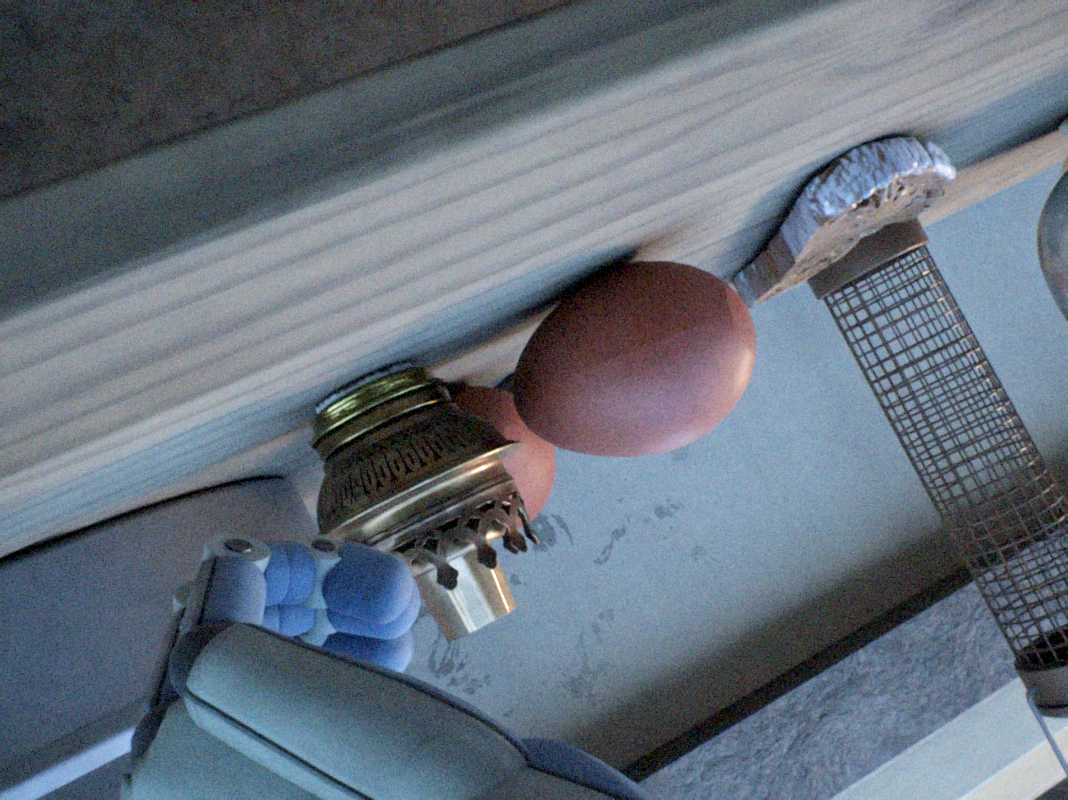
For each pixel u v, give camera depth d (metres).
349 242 0.195
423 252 0.224
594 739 0.678
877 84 0.275
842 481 0.753
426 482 0.295
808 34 0.208
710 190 0.302
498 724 0.152
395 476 0.315
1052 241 0.492
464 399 0.397
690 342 0.311
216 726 0.158
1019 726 0.704
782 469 0.745
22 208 0.162
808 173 0.349
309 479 0.470
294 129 0.174
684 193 0.293
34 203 0.162
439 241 0.222
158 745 0.165
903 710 0.676
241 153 0.171
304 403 0.314
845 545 0.744
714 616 0.712
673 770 0.636
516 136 0.185
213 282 0.182
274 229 0.172
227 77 0.715
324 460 0.324
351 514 0.299
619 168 0.234
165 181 0.167
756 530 0.731
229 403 0.270
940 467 0.773
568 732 0.675
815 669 0.683
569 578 0.696
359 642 0.225
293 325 0.229
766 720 0.655
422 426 0.309
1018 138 0.523
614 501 0.713
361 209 0.182
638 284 0.318
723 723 0.665
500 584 0.320
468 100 0.182
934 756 0.686
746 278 0.485
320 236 0.185
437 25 0.757
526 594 0.687
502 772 0.145
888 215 0.413
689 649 0.704
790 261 0.413
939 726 0.679
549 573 0.693
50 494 0.271
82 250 0.162
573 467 0.712
